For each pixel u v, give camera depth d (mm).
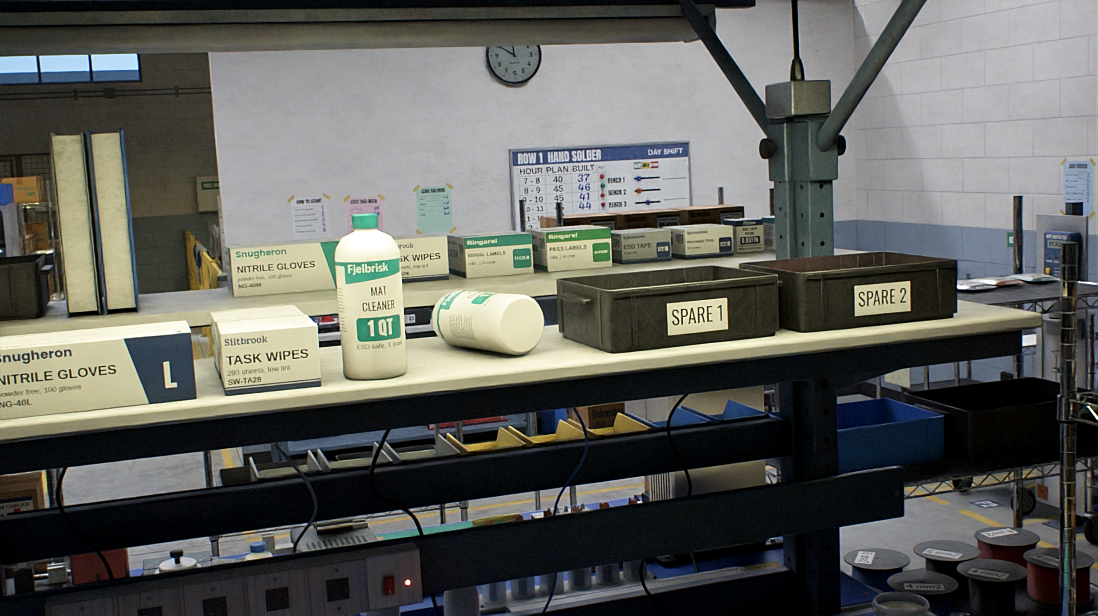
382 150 7328
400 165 7372
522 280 2174
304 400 1544
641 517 2093
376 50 7253
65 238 1934
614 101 7758
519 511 6156
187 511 1945
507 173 7587
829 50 8199
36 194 11630
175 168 15622
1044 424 3049
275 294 2145
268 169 7131
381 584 1915
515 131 7574
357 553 1923
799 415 2256
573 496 4616
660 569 2655
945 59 7337
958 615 3070
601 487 6518
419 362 1719
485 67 7472
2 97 14904
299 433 1567
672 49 7844
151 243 15628
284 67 7097
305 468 2235
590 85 7696
